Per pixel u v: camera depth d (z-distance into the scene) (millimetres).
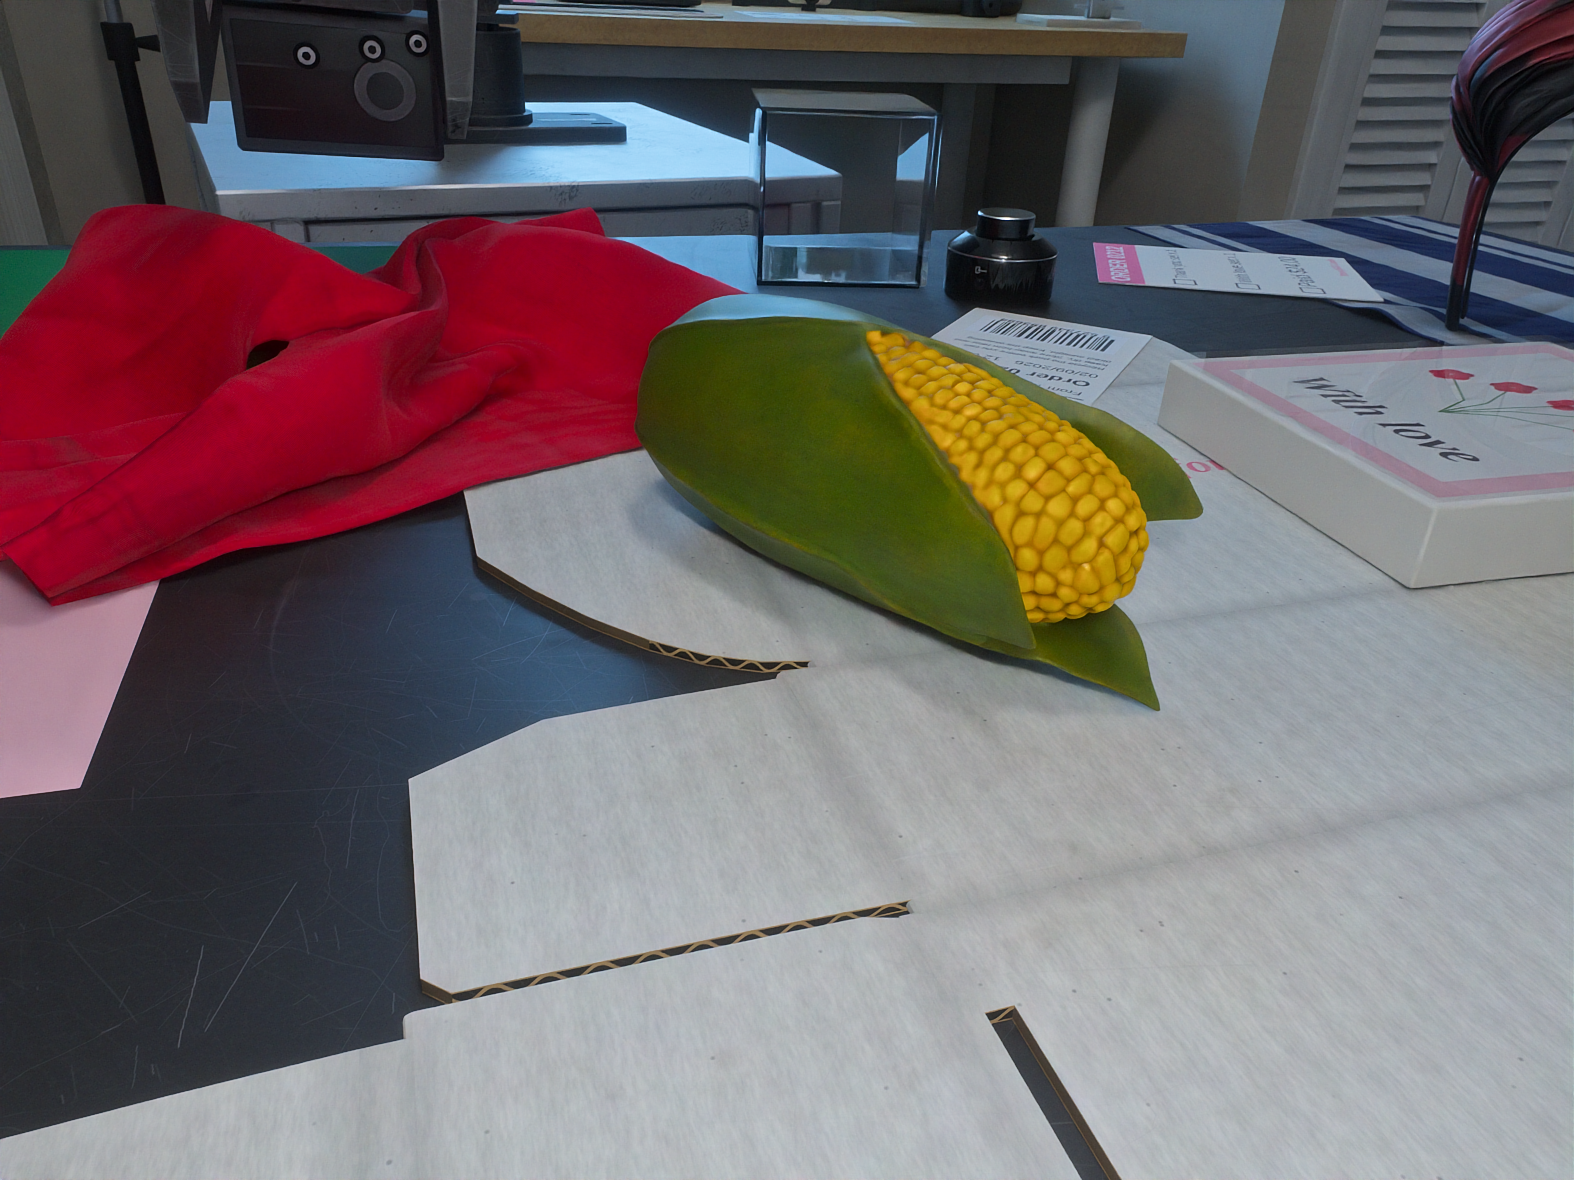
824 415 246
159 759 216
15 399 328
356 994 171
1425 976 179
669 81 1992
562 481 329
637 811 204
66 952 176
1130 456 246
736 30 1424
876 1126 152
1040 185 2060
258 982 172
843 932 181
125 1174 142
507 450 341
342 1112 151
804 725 230
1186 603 281
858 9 1841
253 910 184
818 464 246
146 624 258
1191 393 371
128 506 261
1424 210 1721
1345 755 229
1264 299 562
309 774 214
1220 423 358
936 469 229
